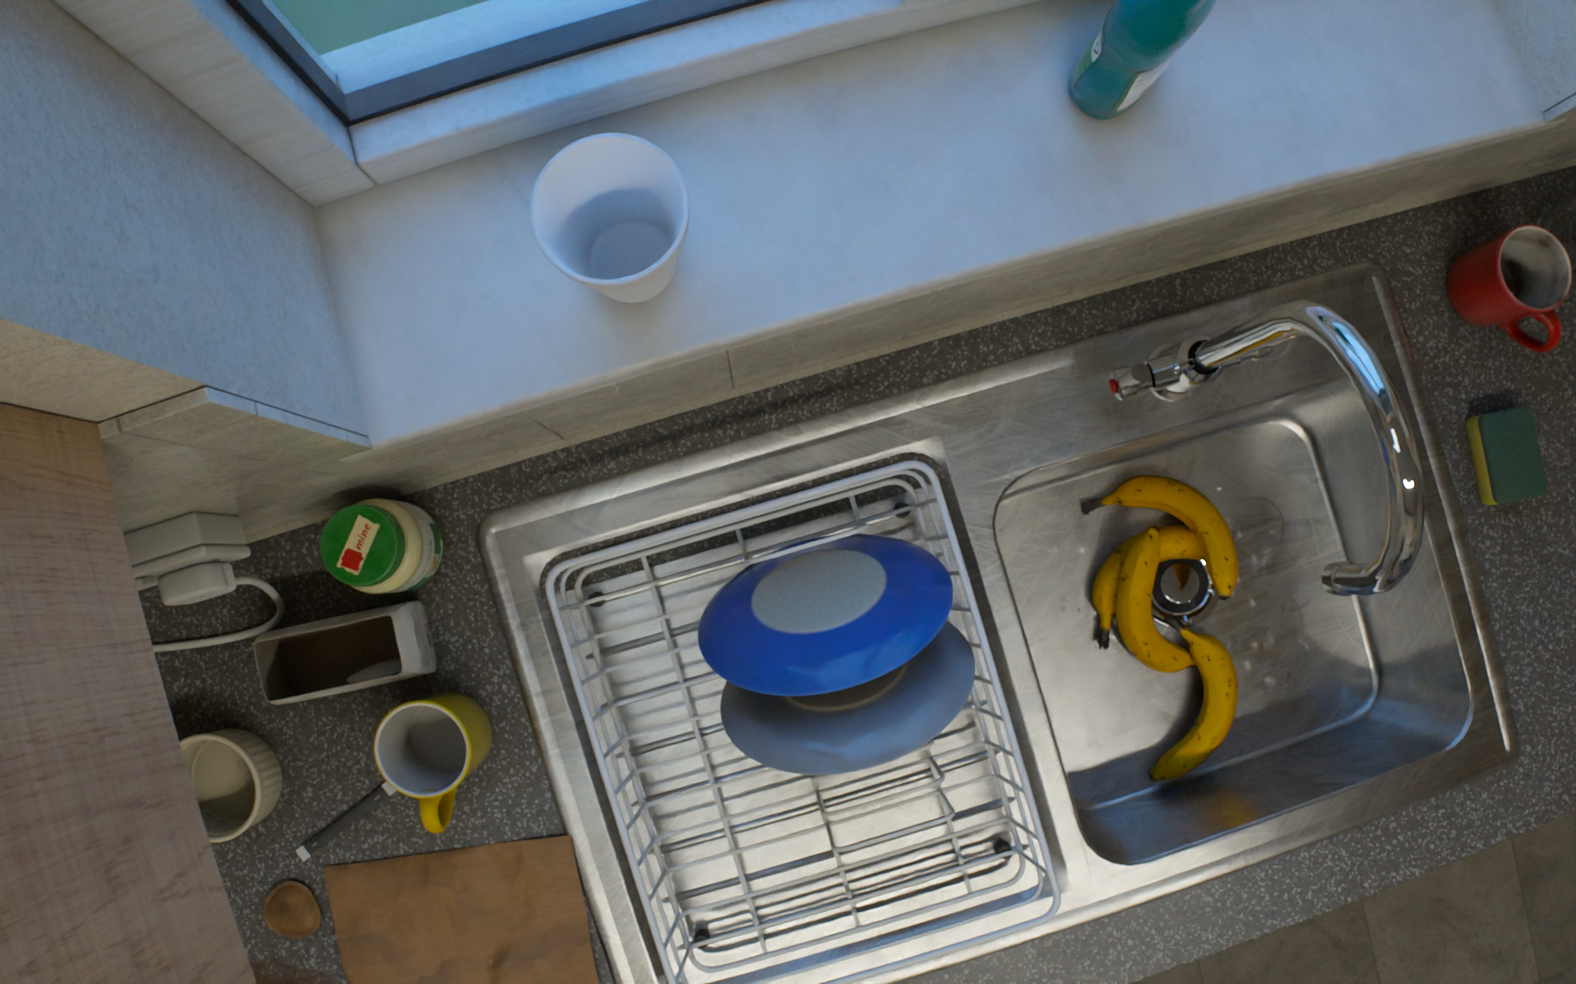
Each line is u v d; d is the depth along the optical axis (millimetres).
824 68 845
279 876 1051
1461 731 1057
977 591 1066
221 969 527
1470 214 1083
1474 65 846
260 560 1067
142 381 532
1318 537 1226
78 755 471
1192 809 1132
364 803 1049
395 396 833
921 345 1076
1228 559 1150
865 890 1054
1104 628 1206
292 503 961
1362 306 1075
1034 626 1222
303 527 1068
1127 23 707
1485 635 1057
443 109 793
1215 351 936
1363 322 1075
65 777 457
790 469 1068
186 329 565
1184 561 1225
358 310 837
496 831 1054
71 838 447
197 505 836
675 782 1060
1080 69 800
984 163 841
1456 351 1076
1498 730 1054
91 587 523
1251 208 885
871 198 840
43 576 485
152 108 587
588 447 1072
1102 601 1199
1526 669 1059
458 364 834
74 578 510
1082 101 825
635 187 777
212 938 529
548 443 1062
